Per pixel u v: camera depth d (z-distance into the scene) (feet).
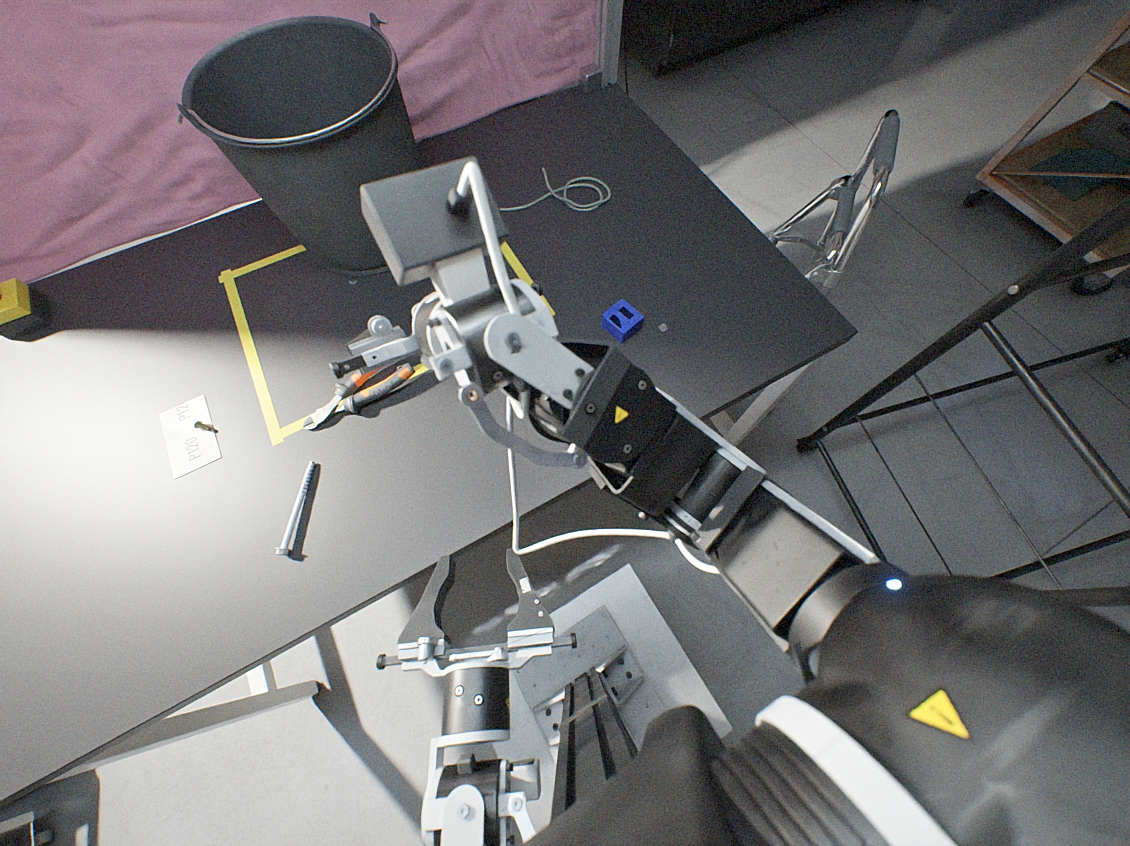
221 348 2.511
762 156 6.530
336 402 2.323
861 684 0.539
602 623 2.671
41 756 1.771
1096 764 0.407
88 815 3.605
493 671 1.230
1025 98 6.976
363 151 2.060
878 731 0.492
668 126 6.814
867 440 4.786
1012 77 7.184
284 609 1.973
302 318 2.585
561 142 3.152
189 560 2.060
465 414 2.333
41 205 2.479
